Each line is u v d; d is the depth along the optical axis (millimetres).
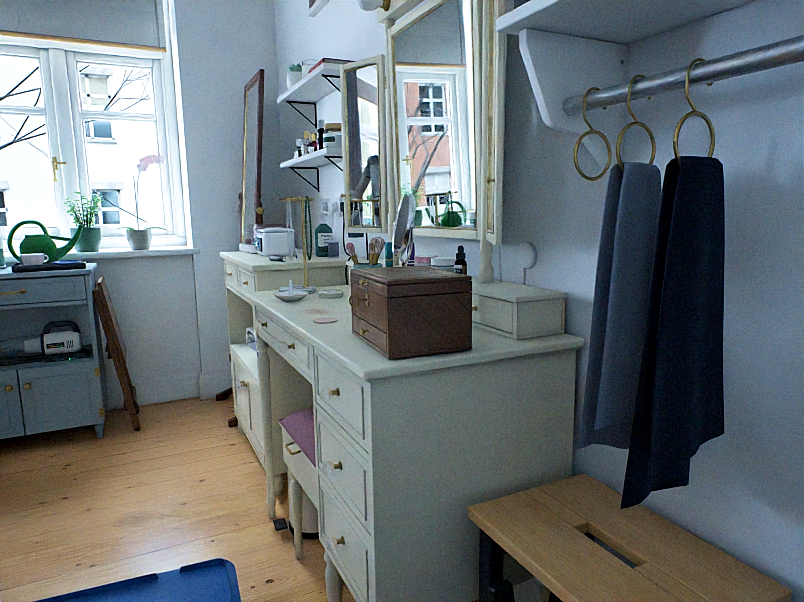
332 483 1127
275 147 3040
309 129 2566
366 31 1899
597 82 916
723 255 725
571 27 844
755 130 762
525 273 1221
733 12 775
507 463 1038
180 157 3116
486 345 1011
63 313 2754
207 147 2886
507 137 1253
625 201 760
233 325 2494
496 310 1100
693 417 743
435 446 960
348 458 1022
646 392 745
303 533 1717
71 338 2457
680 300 703
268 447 1796
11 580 1543
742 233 790
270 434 1794
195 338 3050
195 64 2807
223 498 1972
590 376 817
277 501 1947
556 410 1075
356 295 989
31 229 2877
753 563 816
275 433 1931
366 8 1493
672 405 728
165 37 2931
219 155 2918
